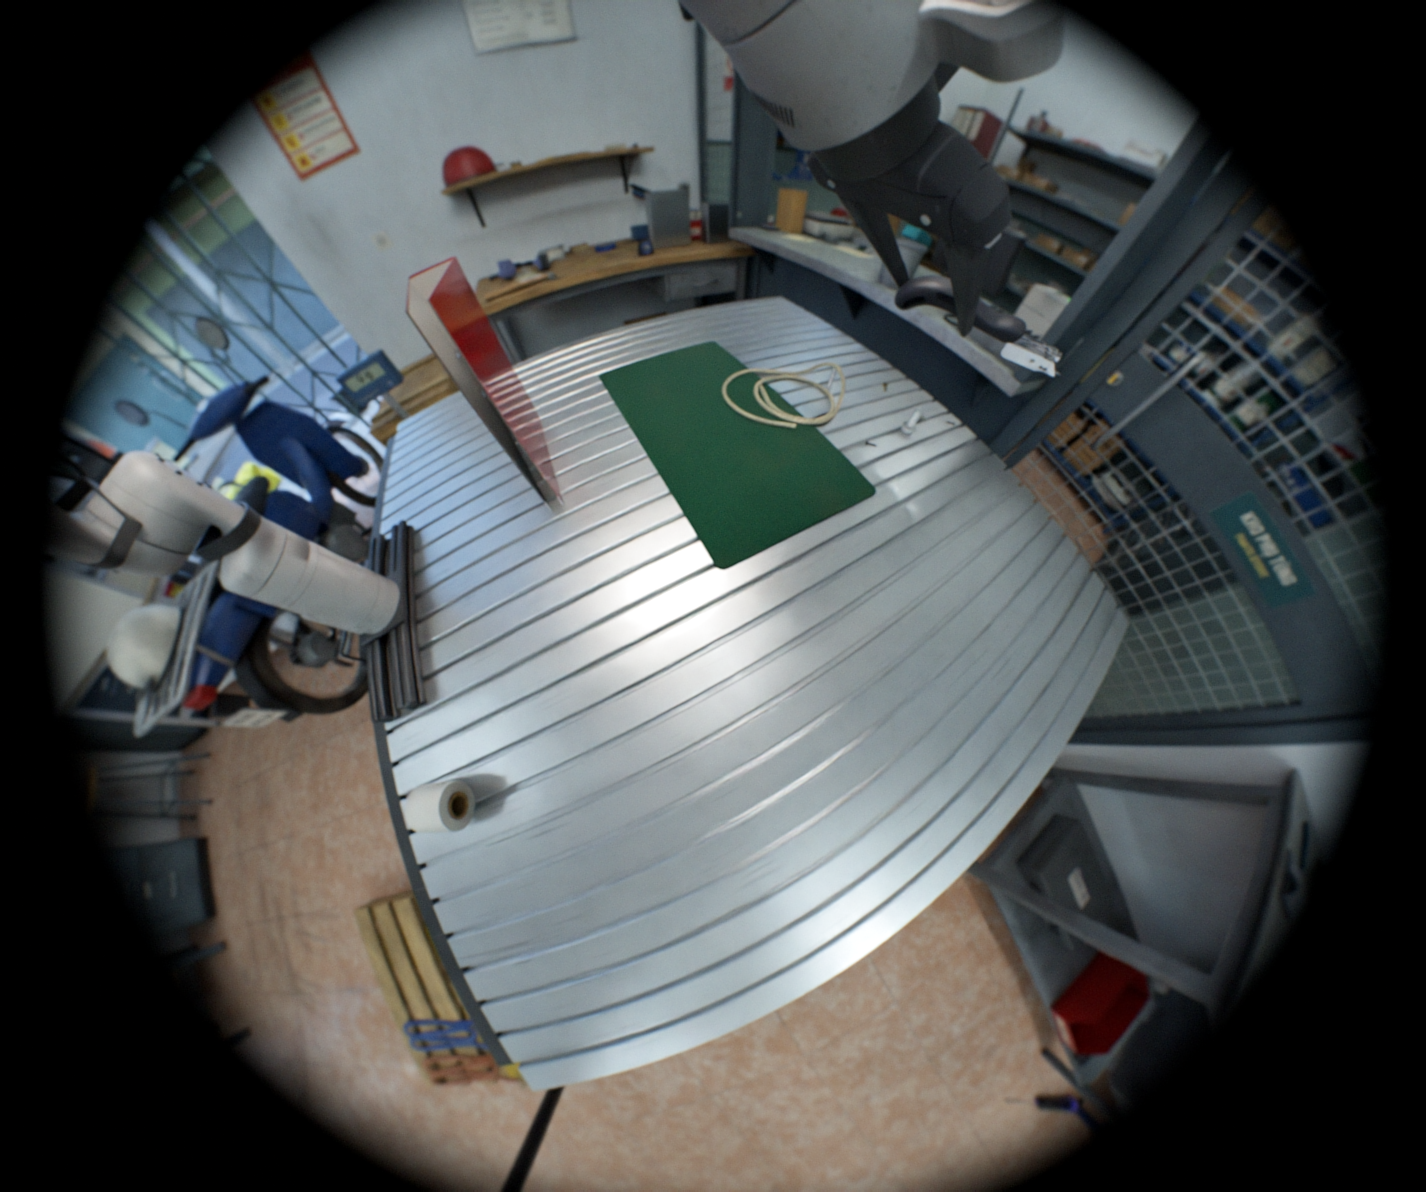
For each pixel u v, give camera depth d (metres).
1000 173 0.860
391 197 0.564
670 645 0.366
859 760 0.312
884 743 0.319
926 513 0.455
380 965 0.463
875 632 0.386
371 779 0.840
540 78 0.450
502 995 0.182
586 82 0.521
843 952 0.220
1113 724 0.573
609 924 0.242
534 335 1.478
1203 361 0.594
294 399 2.390
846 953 0.219
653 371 0.597
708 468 0.475
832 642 0.369
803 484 0.465
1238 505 0.223
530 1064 0.143
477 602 0.383
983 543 0.435
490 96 0.437
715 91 0.629
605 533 0.429
